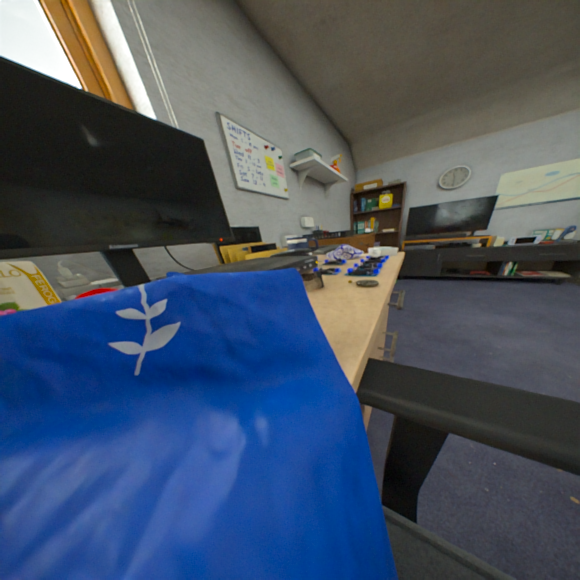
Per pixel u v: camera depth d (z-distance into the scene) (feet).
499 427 0.383
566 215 5.449
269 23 2.650
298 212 4.326
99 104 0.946
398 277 8.017
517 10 2.794
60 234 0.897
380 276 0.997
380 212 7.736
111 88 1.789
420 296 5.622
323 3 2.482
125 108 1.029
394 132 5.826
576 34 3.266
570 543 1.197
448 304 4.882
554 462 0.339
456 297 5.285
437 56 3.431
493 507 1.377
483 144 5.576
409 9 2.646
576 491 1.416
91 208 0.970
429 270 6.823
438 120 5.308
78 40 1.650
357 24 2.773
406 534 0.598
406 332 3.775
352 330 0.476
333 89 3.973
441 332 3.656
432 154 6.209
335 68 3.474
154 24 1.754
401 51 3.265
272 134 3.267
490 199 5.617
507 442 0.367
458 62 3.604
